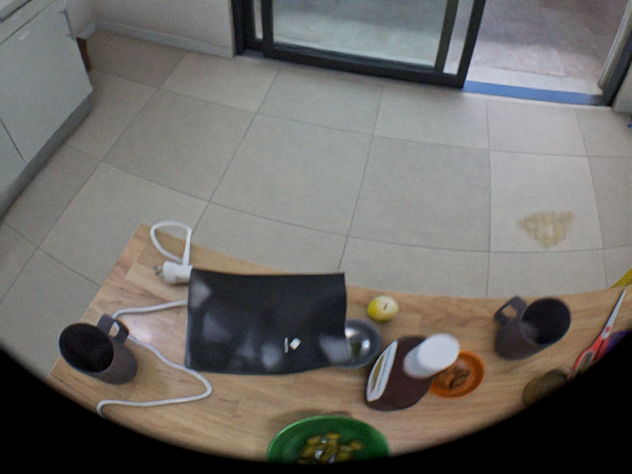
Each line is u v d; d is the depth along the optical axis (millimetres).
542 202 1553
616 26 2839
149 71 2416
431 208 1612
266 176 1791
